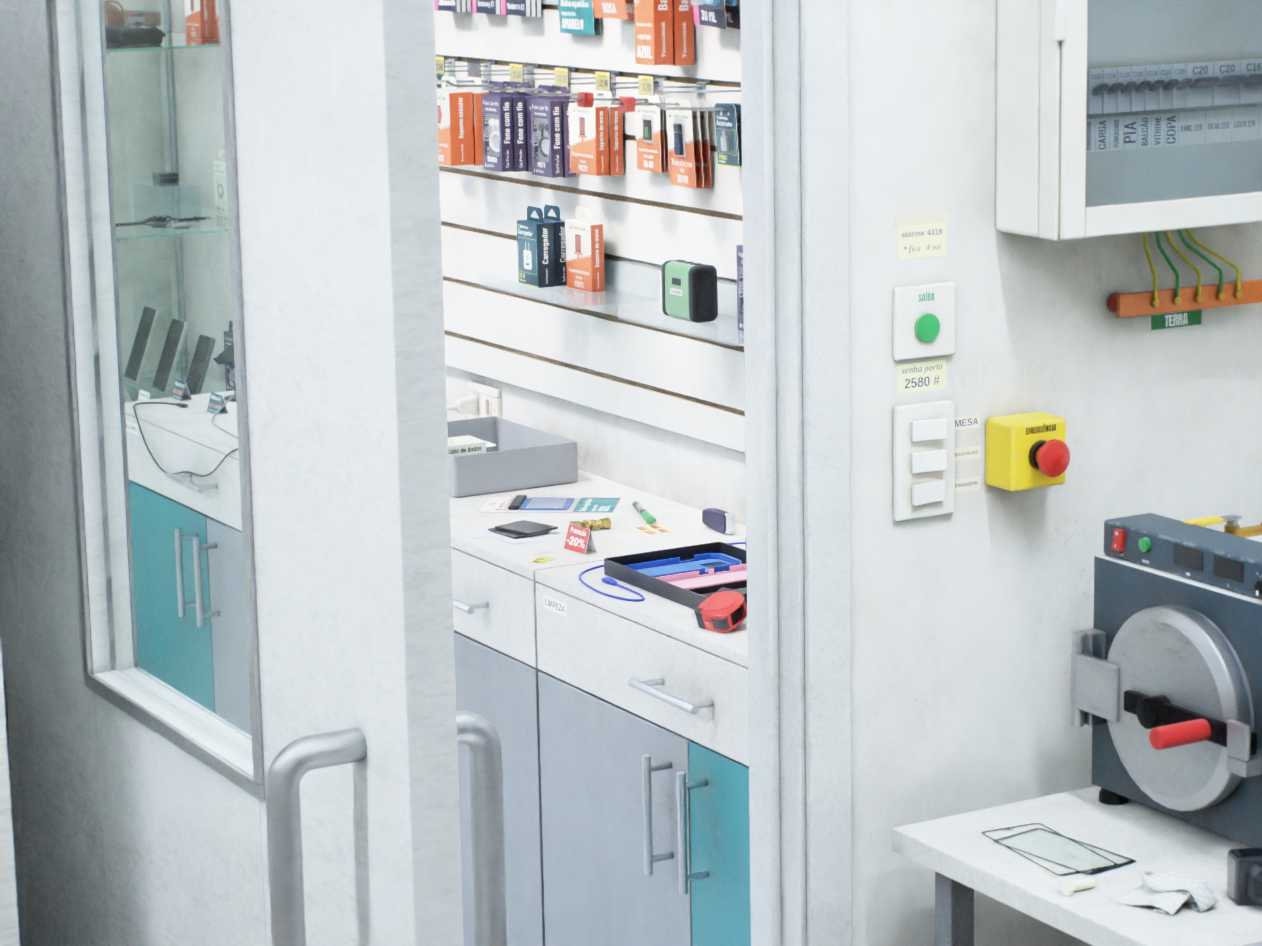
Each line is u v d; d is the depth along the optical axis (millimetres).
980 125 3029
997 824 3054
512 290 5157
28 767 2539
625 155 4757
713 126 4511
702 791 3955
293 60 1875
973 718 3148
